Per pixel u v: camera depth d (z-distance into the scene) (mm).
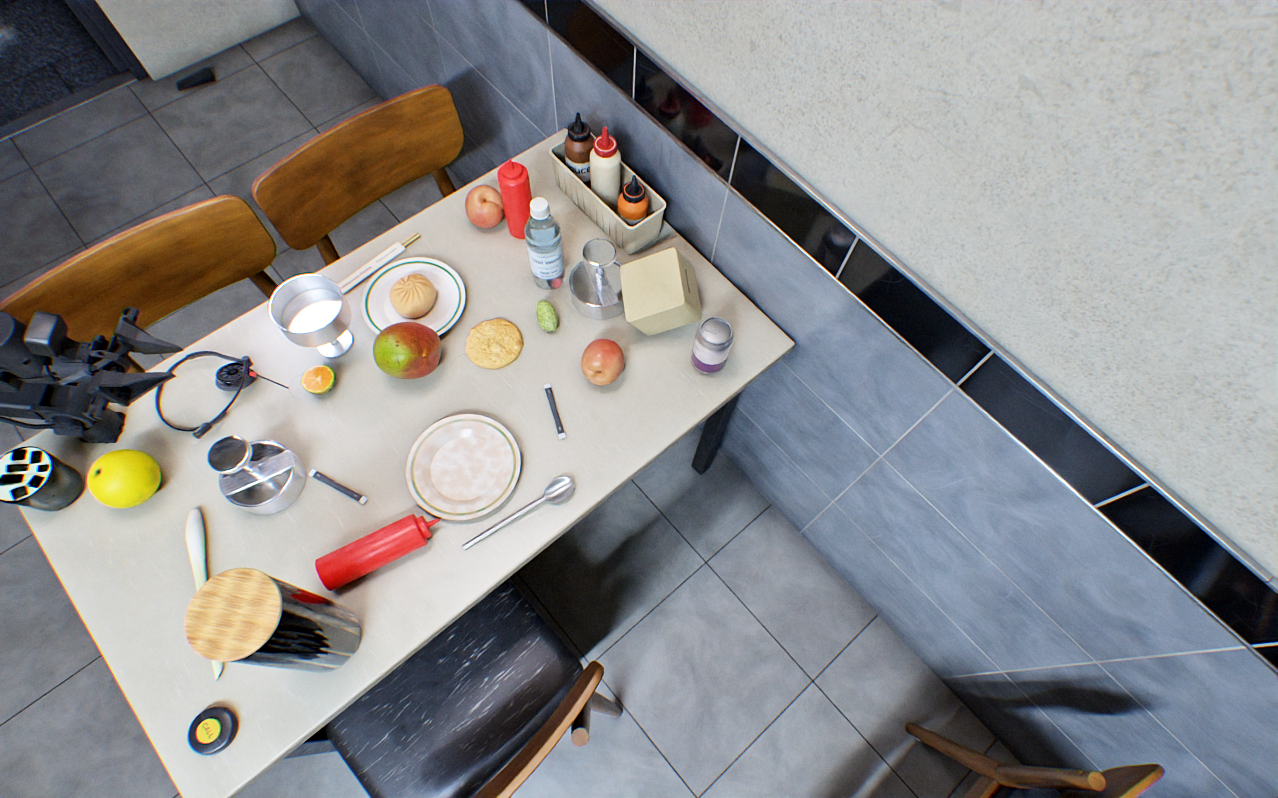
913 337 1067
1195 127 617
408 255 1363
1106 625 1132
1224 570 880
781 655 1803
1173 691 1104
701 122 1147
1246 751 1057
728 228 1278
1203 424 788
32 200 2246
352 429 1211
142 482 1087
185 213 1303
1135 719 1231
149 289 1367
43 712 1658
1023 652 1390
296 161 1379
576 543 1892
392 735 1273
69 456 1165
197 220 1325
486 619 1364
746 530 1933
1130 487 916
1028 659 1391
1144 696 1170
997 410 1022
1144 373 806
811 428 1504
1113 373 839
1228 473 802
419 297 1272
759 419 1681
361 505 1158
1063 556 1110
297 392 1234
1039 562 1168
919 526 1403
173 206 2266
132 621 1066
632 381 1279
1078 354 861
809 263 1155
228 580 816
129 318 987
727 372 1297
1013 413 1000
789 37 908
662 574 1871
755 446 1802
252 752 1004
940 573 1455
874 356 1173
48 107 2399
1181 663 1049
